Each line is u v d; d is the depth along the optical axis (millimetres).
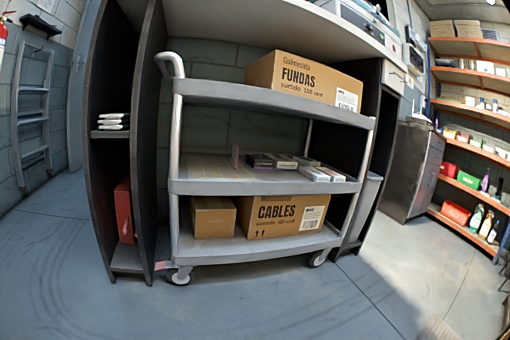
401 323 404
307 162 811
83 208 960
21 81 648
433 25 864
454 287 448
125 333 383
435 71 1108
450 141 1033
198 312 527
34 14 478
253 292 638
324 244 697
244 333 467
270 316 535
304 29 529
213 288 639
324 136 923
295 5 387
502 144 518
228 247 657
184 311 521
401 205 1201
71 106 1263
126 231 561
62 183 1199
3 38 269
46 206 856
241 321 511
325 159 918
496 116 460
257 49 830
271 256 638
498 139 567
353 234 797
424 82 1213
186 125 871
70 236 704
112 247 586
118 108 630
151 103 604
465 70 684
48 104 991
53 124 1200
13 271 355
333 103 596
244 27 600
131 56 656
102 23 324
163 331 431
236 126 931
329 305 568
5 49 374
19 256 438
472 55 627
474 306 252
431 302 437
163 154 885
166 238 882
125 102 708
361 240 830
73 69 1141
